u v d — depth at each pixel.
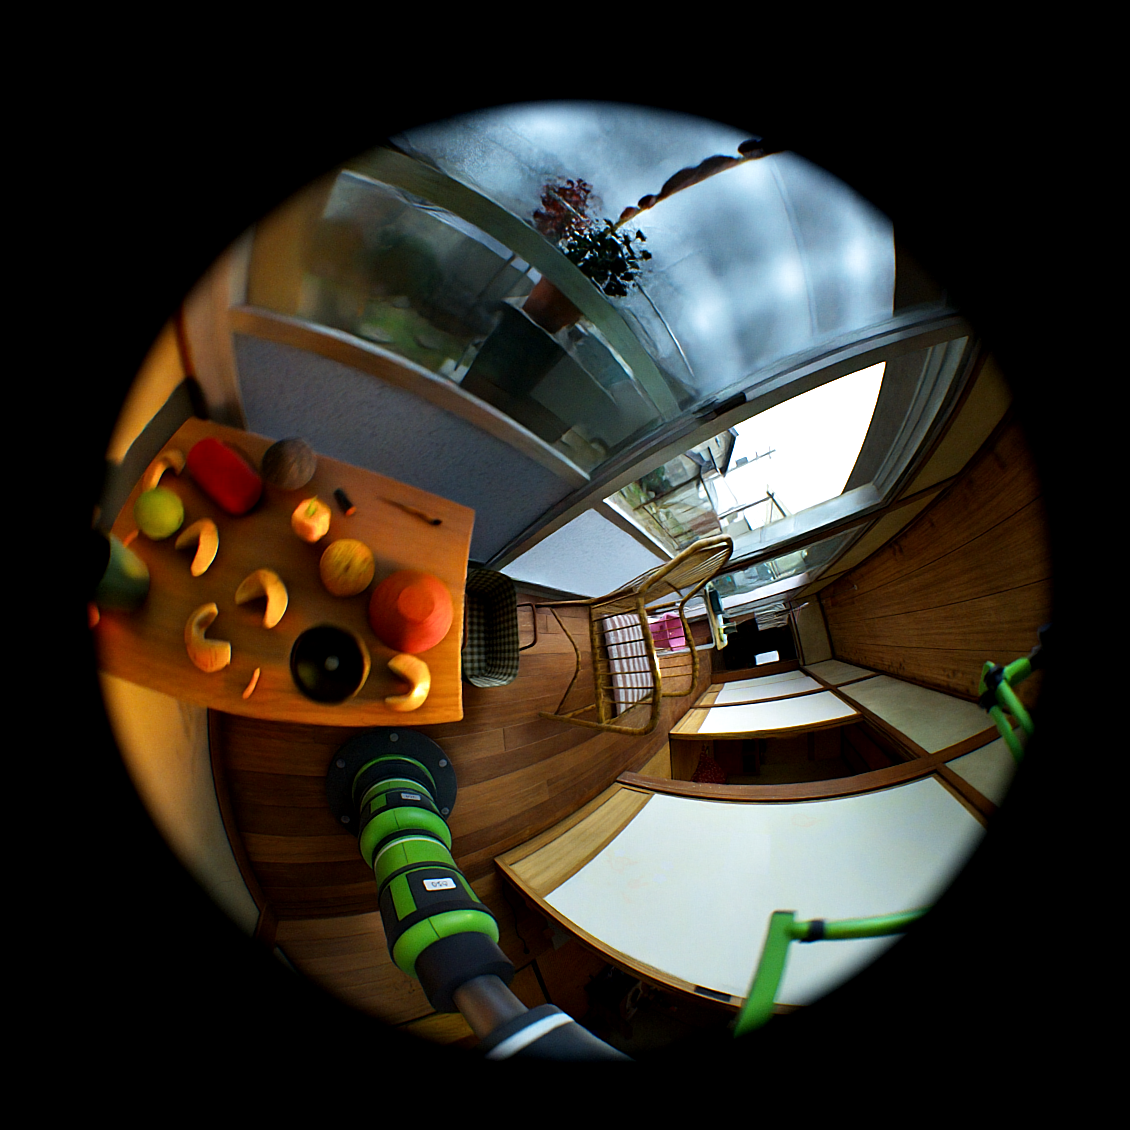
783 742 2.318
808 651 2.471
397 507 0.275
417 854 0.150
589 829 0.661
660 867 0.374
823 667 1.969
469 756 0.612
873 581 1.010
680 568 0.755
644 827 0.614
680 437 0.336
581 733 1.024
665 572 0.647
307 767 0.235
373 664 0.200
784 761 2.171
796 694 1.542
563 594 1.210
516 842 0.546
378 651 0.210
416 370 0.199
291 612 0.137
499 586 0.813
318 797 0.214
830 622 2.172
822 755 1.729
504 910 0.317
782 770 2.014
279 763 0.176
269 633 0.110
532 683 0.927
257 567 0.108
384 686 0.202
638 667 0.879
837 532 0.618
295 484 0.139
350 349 0.123
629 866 0.408
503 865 0.423
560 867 0.437
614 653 0.789
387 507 0.262
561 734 0.935
